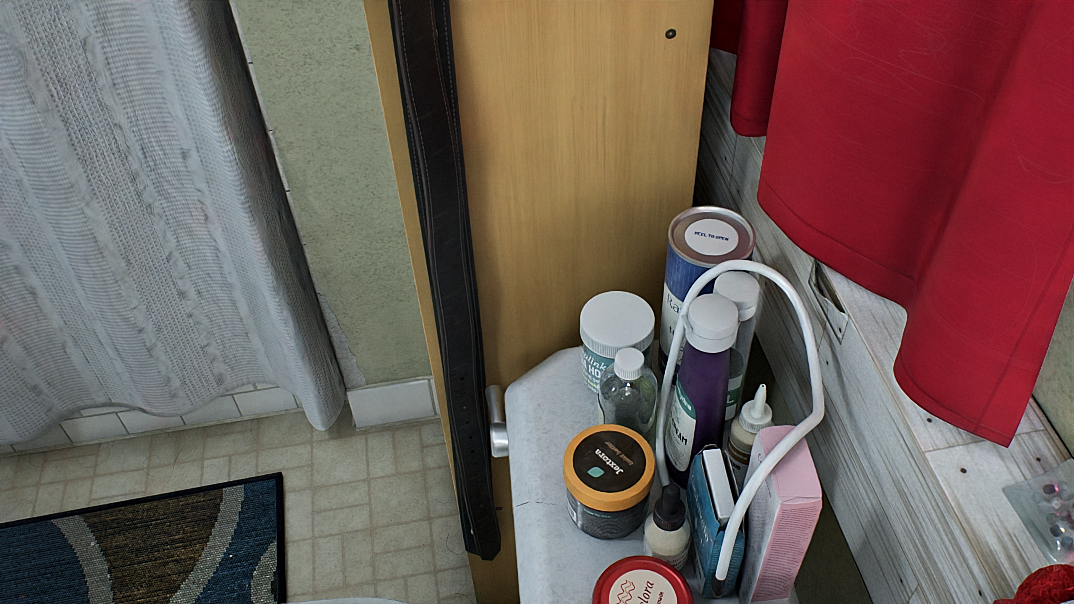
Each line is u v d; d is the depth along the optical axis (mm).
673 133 838
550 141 820
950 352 578
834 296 736
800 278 803
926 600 652
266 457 1728
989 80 551
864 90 617
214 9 1166
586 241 916
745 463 740
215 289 1536
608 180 864
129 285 1441
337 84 1239
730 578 709
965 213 526
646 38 762
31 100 1195
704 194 1054
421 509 1642
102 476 1710
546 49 753
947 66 566
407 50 670
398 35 657
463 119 788
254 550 1585
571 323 999
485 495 1121
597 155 841
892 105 608
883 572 719
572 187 863
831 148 664
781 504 595
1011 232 502
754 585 677
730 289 727
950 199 614
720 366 693
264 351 1638
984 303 539
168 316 1524
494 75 762
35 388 1600
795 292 726
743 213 929
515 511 814
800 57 657
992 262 521
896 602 703
